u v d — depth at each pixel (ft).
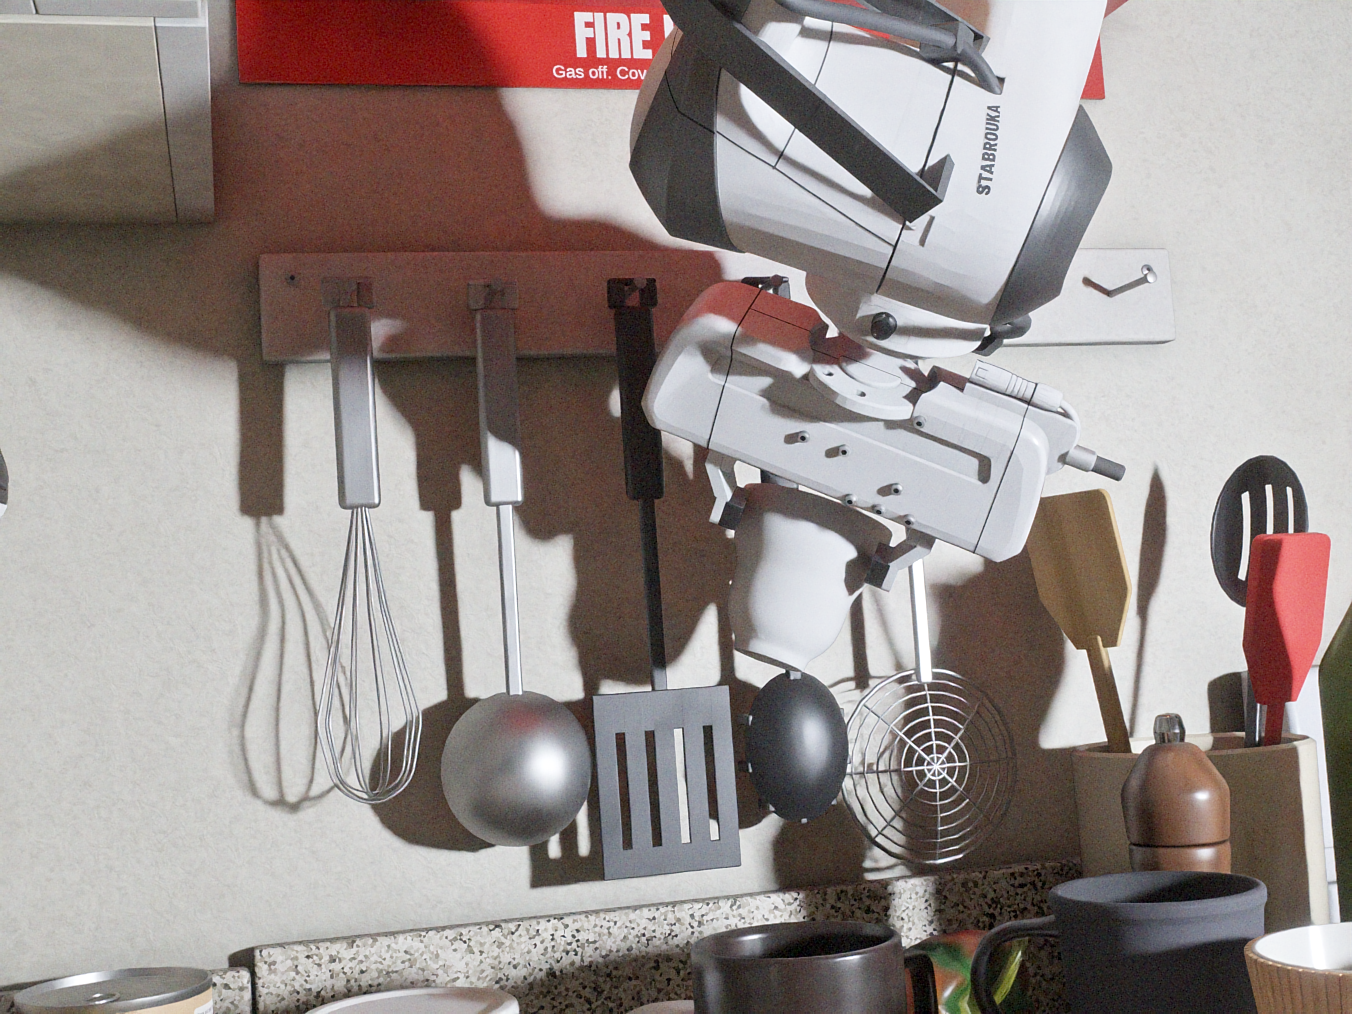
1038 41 2.152
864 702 3.163
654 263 3.232
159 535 3.006
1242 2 3.685
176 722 2.984
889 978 2.260
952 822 3.336
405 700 3.089
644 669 3.207
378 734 3.071
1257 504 3.308
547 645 3.164
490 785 2.885
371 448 2.906
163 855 2.958
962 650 3.375
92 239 3.024
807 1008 2.200
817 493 3.328
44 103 2.372
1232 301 3.607
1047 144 2.050
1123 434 3.511
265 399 3.075
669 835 3.026
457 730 2.976
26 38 2.126
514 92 3.248
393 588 3.102
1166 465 3.530
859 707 3.159
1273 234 3.649
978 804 3.180
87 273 3.017
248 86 3.120
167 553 3.007
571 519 3.198
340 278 2.942
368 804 3.055
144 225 3.050
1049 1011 3.287
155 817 2.960
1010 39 2.141
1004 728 3.382
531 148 3.246
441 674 3.110
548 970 3.050
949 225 2.056
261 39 3.118
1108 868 2.974
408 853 3.064
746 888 3.218
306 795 3.029
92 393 3.000
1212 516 3.344
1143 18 3.617
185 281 3.059
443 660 3.113
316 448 3.090
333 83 3.147
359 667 3.073
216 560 3.027
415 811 3.075
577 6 3.279
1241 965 2.234
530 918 3.072
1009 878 3.292
